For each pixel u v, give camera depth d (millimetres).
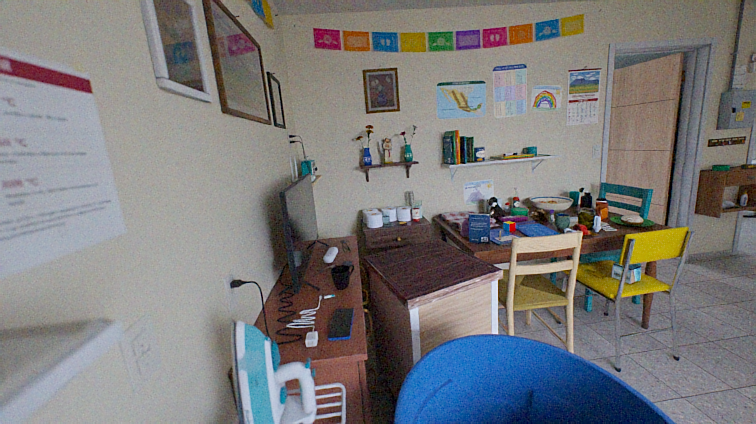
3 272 321
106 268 452
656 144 2845
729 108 2450
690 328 1888
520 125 2379
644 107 2920
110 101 491
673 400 1416
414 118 2287
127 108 528
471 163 2181
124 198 501
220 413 743
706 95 2475
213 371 730
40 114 376
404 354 1268
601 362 1679
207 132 821
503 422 929
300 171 2266
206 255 751
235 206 964
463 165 2177
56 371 199
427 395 847
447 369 893
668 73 2681
